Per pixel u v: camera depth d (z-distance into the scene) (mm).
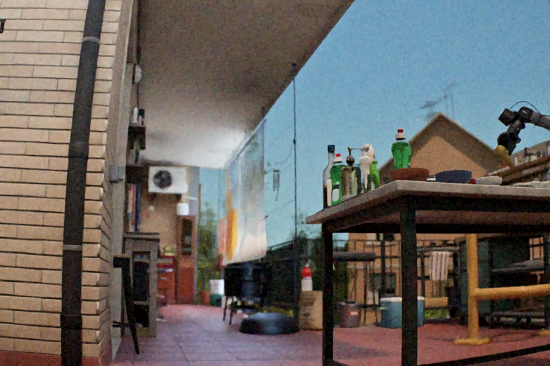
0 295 2064
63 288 2057
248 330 4694
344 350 3451
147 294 4642
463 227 2188
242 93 6902
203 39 5298
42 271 2133
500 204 1483
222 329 5084
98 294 2175
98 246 2215
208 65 5973
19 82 2256
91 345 2122
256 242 6972
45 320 2092
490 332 3952
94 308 2158
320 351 3435
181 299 10297
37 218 2169
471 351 3014
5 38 2275
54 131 2259
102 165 2288
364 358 3045
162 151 9962
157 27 4996
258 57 5765
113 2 2446
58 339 2090
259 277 5906
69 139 2270
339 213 1776
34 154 2217
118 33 2509
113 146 2841
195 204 11051
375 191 1465
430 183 1366
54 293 2126
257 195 7054
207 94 6928
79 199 2140
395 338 4044
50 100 2280
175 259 10725
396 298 5067
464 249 4858
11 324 2049
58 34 2347
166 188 10851
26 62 2282
